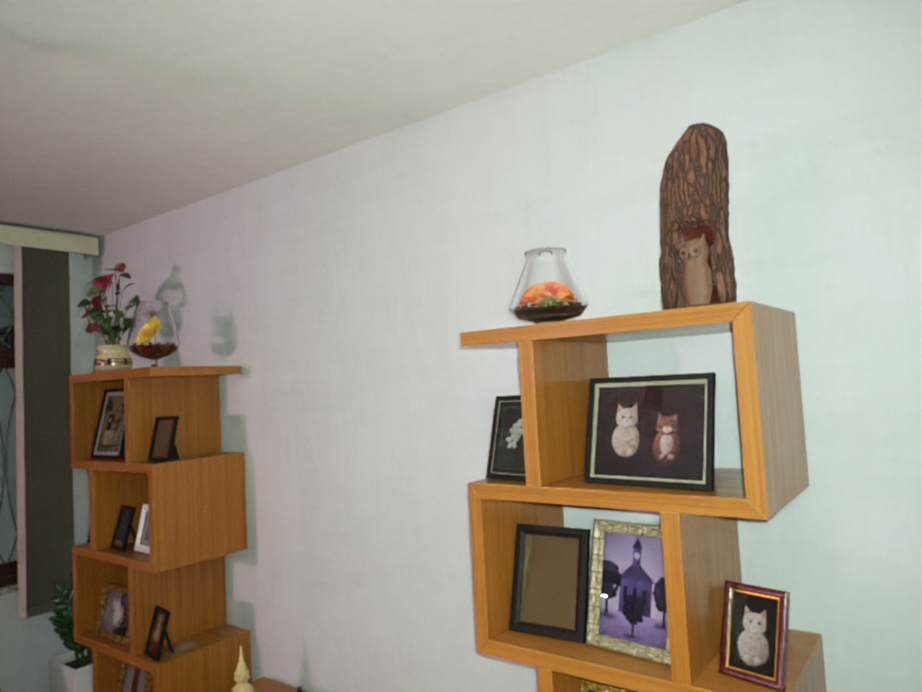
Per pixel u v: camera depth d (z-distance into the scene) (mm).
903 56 1552
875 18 1586
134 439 2804
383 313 2530
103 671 2949
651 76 1914
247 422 3027
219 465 2913
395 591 2472
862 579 1584
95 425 3172
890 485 1554
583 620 1643
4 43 1777
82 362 3862
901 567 1538
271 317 2935
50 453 3594
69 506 3625
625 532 1625
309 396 2776
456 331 2321
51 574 3539
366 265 2589
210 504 2865
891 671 1547
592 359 1886
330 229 2715
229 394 3112
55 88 2044
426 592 2383
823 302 1642
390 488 2495
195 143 2544
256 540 2974
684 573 1409
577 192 2049
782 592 1389
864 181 1594
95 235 3863
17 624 3506
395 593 2472
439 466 2357
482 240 2260
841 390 1616
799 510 1667
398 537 2467
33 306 3583
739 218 1763
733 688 1368
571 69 2068
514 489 1652
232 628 3004
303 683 2770
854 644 1592
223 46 1849
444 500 2341
